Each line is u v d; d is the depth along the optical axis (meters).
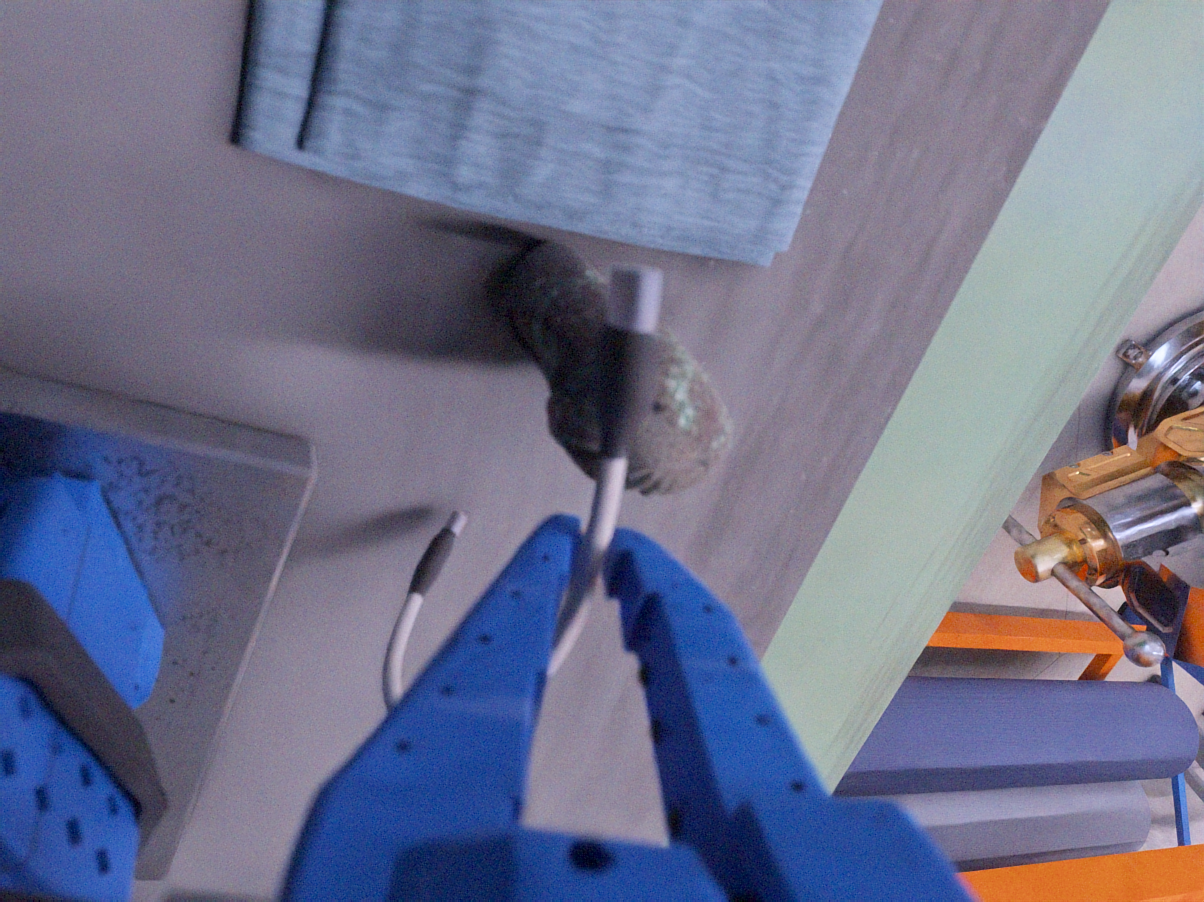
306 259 0.199
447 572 0.258
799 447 0.277
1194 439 1.467
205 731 0.237
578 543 0.133
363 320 0.210
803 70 0.195
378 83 0.176
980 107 0.234
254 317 0.202
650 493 0.169
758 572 0.301
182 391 0.205
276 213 0.192
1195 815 2.481
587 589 0.137
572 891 0.069
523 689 0.103
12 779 0.109
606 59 0.182
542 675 0.107
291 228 0.194
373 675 0.270
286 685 0.261
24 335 0.188
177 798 0.246
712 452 0.163
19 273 0.182
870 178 0.235
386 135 0.182
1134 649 1.254
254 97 0.175
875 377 0.272
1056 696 1.672
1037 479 1.726
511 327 0.205
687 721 0.106
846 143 0.227
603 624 0.290
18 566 0.135
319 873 0.074
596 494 0.128
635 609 0.126
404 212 0.200
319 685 0.265
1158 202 0.299
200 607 0.216
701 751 0.100
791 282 0.244
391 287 0.209
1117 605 2.069
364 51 0.173
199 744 0.239
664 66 0.186
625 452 0.125
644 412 0.120
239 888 0.301
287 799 0.286
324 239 0.198
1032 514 1.780
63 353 0.192
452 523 0.236
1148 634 1.257
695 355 0.246
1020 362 0.318
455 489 0.244
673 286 0.233
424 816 0.082
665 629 0.118
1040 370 0.323
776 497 0.285
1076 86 0.264
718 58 0.190
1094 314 0.317
